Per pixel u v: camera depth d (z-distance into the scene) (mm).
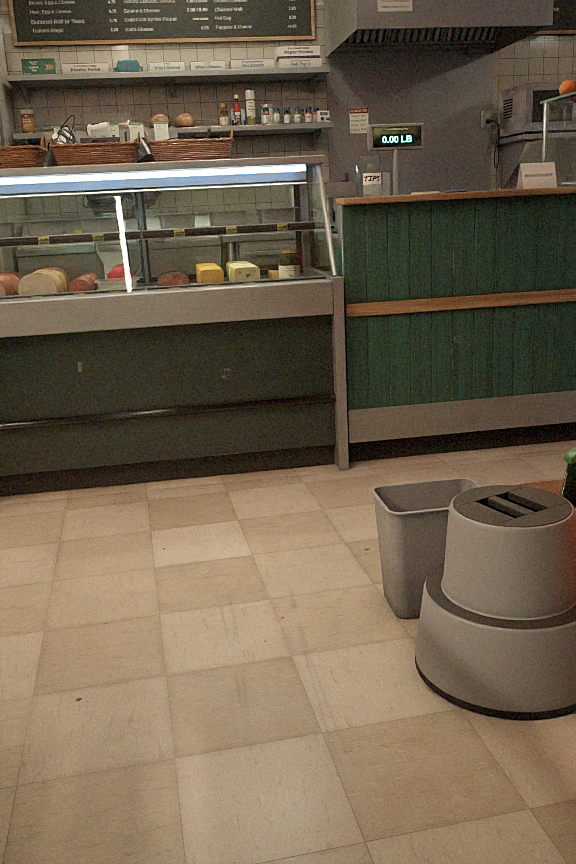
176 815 1449
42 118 5098
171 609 2200
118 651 2002
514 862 1310
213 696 1798
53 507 3020
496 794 1460
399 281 3146
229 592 2281
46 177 3095
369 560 2438
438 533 2012
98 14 4975
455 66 5412
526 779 1494
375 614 2118
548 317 3286
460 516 1708
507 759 1549
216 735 1664
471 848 1342
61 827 1435
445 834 1375
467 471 3183
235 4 5083
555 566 1655
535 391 3365
